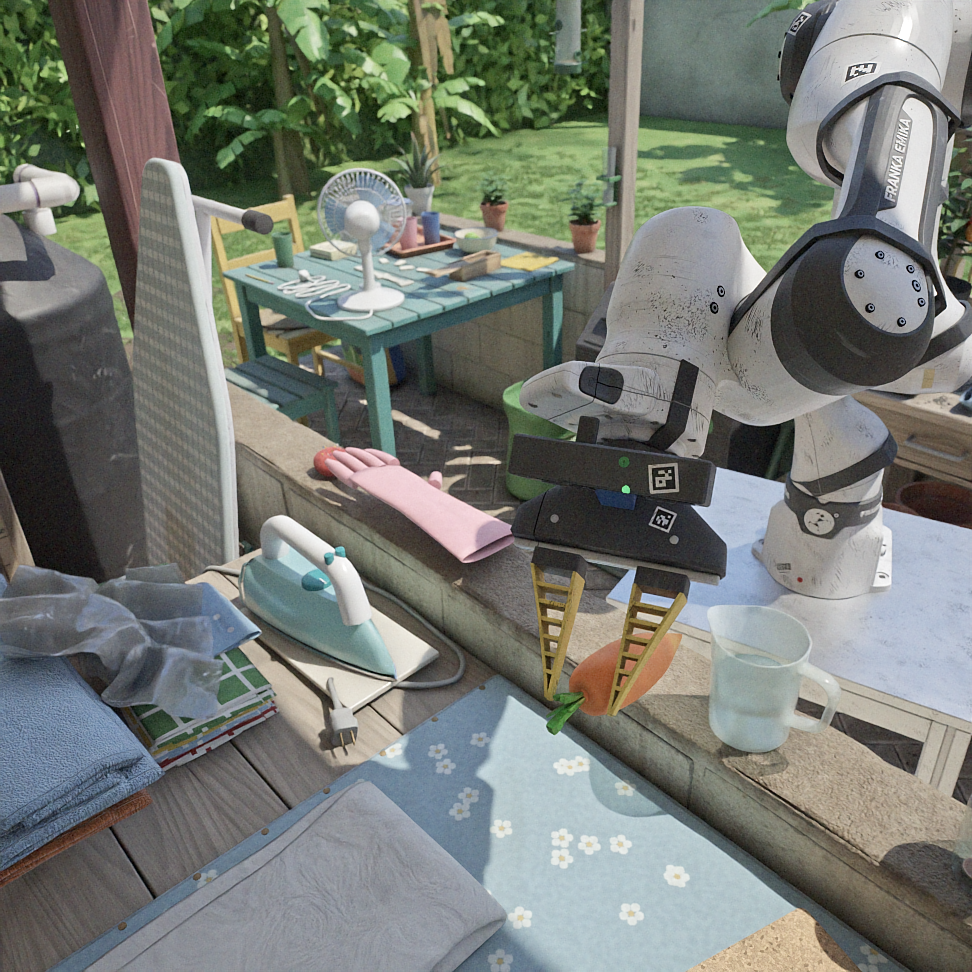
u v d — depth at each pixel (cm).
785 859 82.4
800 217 637.3
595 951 76.3
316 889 81.0
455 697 105.5
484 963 75.8
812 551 113.9
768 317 57.0
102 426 199.7
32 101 703.1
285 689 107.8
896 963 74.5
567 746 96.8
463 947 75.9
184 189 128.7
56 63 698.0
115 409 203.5
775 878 81.7
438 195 758.2
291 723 102.8
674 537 55.8
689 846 85.1
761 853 84.7
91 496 200.9
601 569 273.1
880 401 183.9
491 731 99.2
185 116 795.8
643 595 117.4
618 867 83.4
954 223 181.4
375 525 123.4
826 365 53.8
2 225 187.4
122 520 210.4
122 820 91.7
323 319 264.7
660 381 57.4
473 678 108.2
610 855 84.6
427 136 728.1
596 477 52.9
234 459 137.9
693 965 74.9
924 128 59.8
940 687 100.3
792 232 605.3
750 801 83.1
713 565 54.9
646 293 59.6
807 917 78.0
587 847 85.5
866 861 74.7
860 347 52.6
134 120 146.4
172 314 136.8
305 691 107.4
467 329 372.7
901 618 111.1
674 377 57.5
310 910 79.1
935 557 122.2
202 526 146.6
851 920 78.7
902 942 75.0
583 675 57.2
